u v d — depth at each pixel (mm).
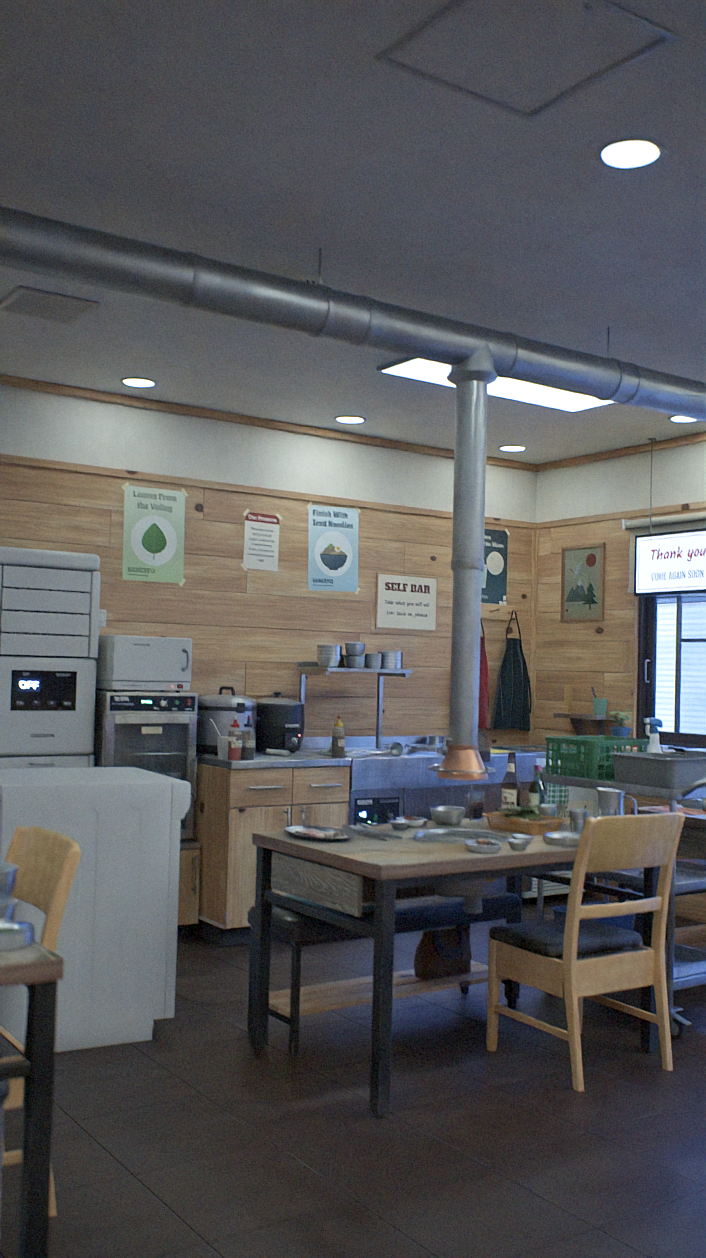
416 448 6658
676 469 6343
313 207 3306
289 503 6223
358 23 2362
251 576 6086
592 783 4390
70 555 5203
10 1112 3256
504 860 3540
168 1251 2505
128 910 3894
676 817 3733
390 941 3298
